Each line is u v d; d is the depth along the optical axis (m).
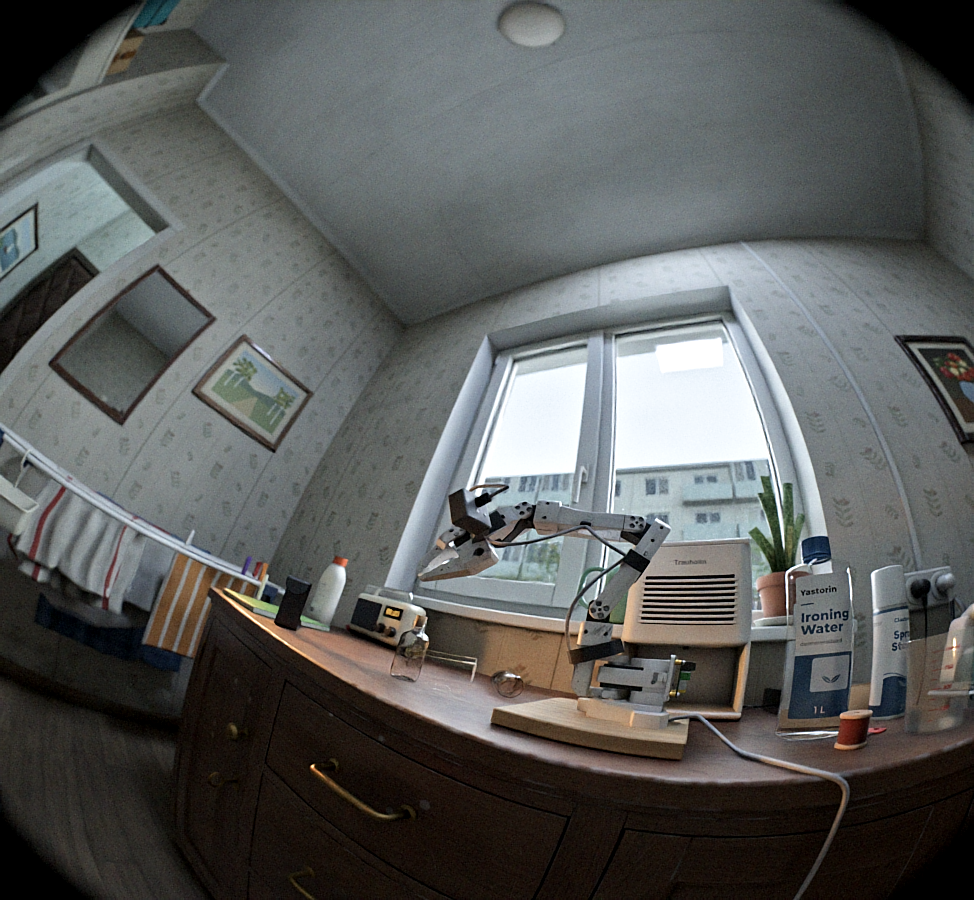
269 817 0.210
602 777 0.155
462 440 1.362
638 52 0.470
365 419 1.656
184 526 1.033
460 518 0.353
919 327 0.489
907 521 0.372
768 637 0.426
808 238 0.948
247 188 1.107
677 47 0.383
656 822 0.122
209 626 0.518
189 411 1.077
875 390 0.539
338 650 0.461
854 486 0.490
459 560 0.412
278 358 1.448
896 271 0.601
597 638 0.313
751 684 0.416
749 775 0.116
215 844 0.175
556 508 0.410
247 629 0.423
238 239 1.158
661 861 0.094
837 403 0.595
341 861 0.154
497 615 0.710
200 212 0.934
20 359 0.392
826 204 0.766
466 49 0.582
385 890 0.121
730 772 0.129
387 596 0.881
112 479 0.784
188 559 0.729
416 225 1.552
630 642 0.448
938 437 0.379
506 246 1.605
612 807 0.141
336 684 0.296
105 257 1.022
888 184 0.441
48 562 0.351
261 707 0.337
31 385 0.460
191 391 1.081
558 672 0.607
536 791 0.171
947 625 0.215
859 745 0.096
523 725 0.245
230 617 0.485
